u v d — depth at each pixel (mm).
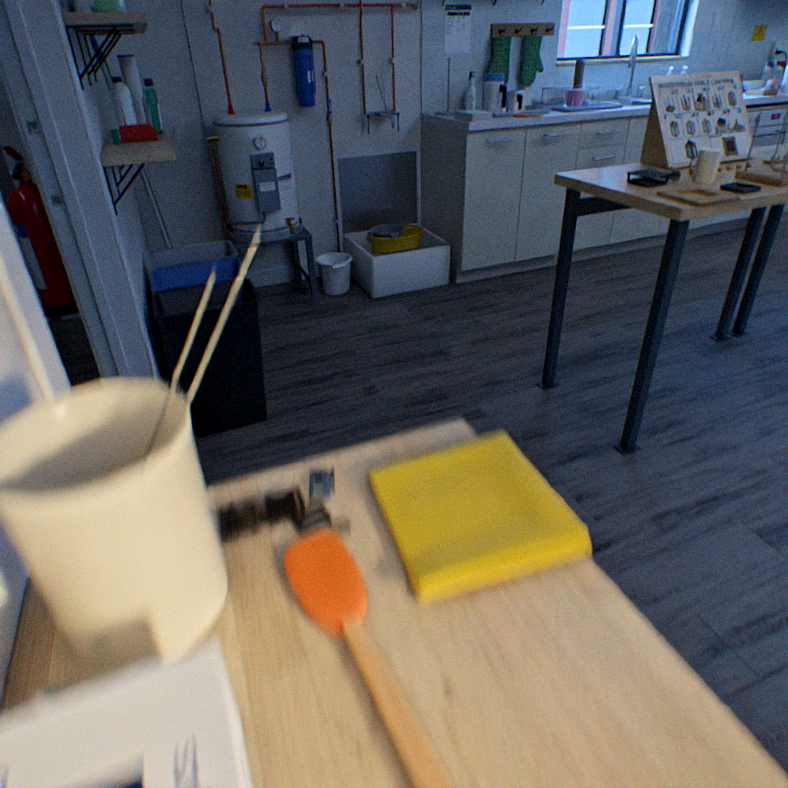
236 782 242
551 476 1942
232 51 2975
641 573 1577
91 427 393
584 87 3860
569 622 390
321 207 3542
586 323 2984
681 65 4082
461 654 372
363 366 2658
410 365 2652
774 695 1275
